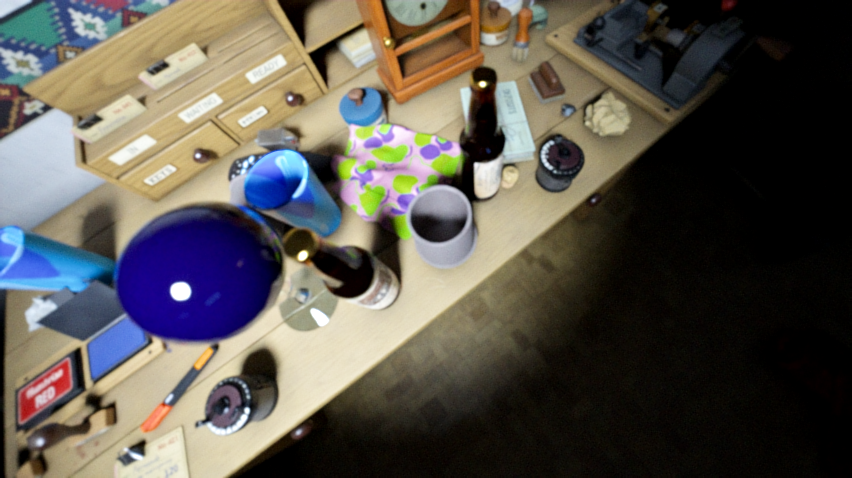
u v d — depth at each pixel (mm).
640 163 1290
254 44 510
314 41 528
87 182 581
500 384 1007
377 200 474
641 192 1234
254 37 516
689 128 1105
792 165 931
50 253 406
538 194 470
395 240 466
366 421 1003
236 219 253
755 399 899
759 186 1071
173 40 494
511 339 1062
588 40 567
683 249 1119
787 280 1028
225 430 327
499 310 1108
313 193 385
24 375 430
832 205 810
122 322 444
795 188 887
